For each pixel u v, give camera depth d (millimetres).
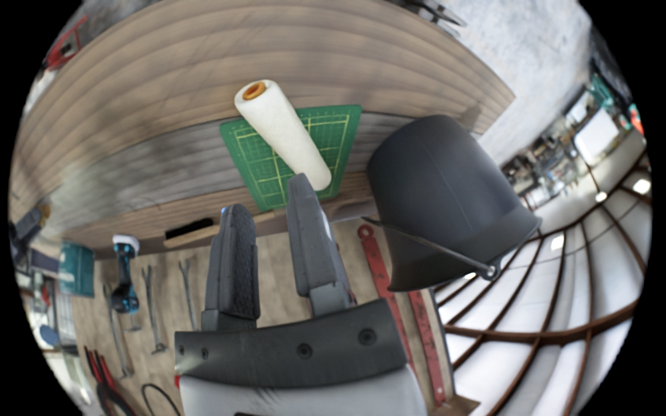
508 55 704
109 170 121
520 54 640
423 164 221
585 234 1963
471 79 173
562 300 1430
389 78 170
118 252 221
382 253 578
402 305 507
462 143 206
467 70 158
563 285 1750
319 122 208
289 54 122
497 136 2079
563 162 2422
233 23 78
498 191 166
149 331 282
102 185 127
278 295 456
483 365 1756
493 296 4125
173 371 249
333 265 64
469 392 1325
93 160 90
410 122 248
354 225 603
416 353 434
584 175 2436
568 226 3633
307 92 168
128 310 180
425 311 471
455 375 1991
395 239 260
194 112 137
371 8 91
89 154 80
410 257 226
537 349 1077
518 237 127
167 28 52
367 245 534
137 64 59
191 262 430
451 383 387
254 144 208
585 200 2557
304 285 62
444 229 188
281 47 114
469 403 262
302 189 94
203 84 116
